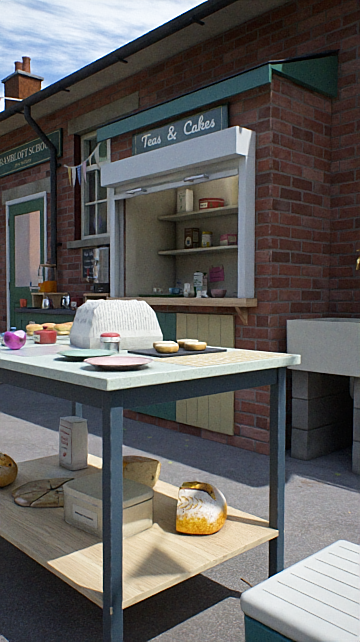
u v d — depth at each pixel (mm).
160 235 4541
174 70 4662
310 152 3440
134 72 5024
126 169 3891
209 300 3423
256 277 3286
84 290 5748
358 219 3468
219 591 1766
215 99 3364
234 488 2708
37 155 6323
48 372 1363
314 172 3476
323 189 3548
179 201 4403
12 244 6902
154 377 1271
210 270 4369
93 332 1762
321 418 3236
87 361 1335
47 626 1577
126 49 4478
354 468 2933
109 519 1241
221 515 1635
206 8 3824
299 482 2797
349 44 3483
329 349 2959
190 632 1550
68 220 5943
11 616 1625
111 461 1234
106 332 1707
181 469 3001
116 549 1251
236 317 3407
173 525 1689
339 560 1308
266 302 3236
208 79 4383
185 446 3458
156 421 3994
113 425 1234
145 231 4433
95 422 4104
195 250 4206
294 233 3357
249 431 3353
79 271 5805
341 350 2906
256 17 4014
